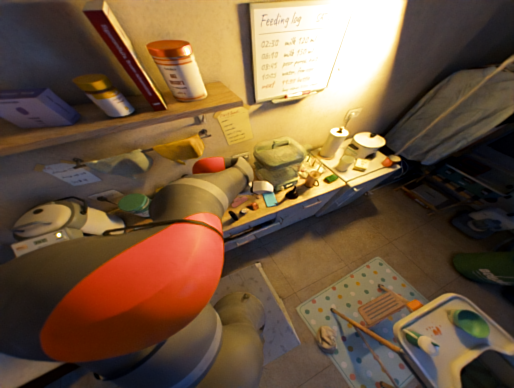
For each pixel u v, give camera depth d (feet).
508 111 2.967
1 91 1.187
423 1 2.026
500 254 4.168
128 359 0.594
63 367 2.562
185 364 0.667
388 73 2.880
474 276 4.581
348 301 4.508
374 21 2.000
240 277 2.516
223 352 1.080
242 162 1.429
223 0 1.359
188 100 1.592
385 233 5.656
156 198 0.862
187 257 0.488
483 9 2.495
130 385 0.605
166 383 0.634
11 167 1.808
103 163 2.016
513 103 2.890
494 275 4.154
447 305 2.509
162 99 1.544
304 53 1.972
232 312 1.754
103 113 1.476
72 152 1.926
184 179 1.002
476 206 6.134
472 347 2.233
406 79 3.226
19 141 1.242
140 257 0.449
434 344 2.018
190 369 0.682
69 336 0.335
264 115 2.591
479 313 2.438
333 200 4.358
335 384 3.626
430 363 2.144
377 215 6.056
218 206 0.955
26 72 1.276
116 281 0.391
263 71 1.964
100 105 1.311
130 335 0.367
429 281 4.815
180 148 2.276
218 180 1.113
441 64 3.254
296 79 2.233
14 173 1.873
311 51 1.985
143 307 0.374
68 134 1.297
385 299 3.698
